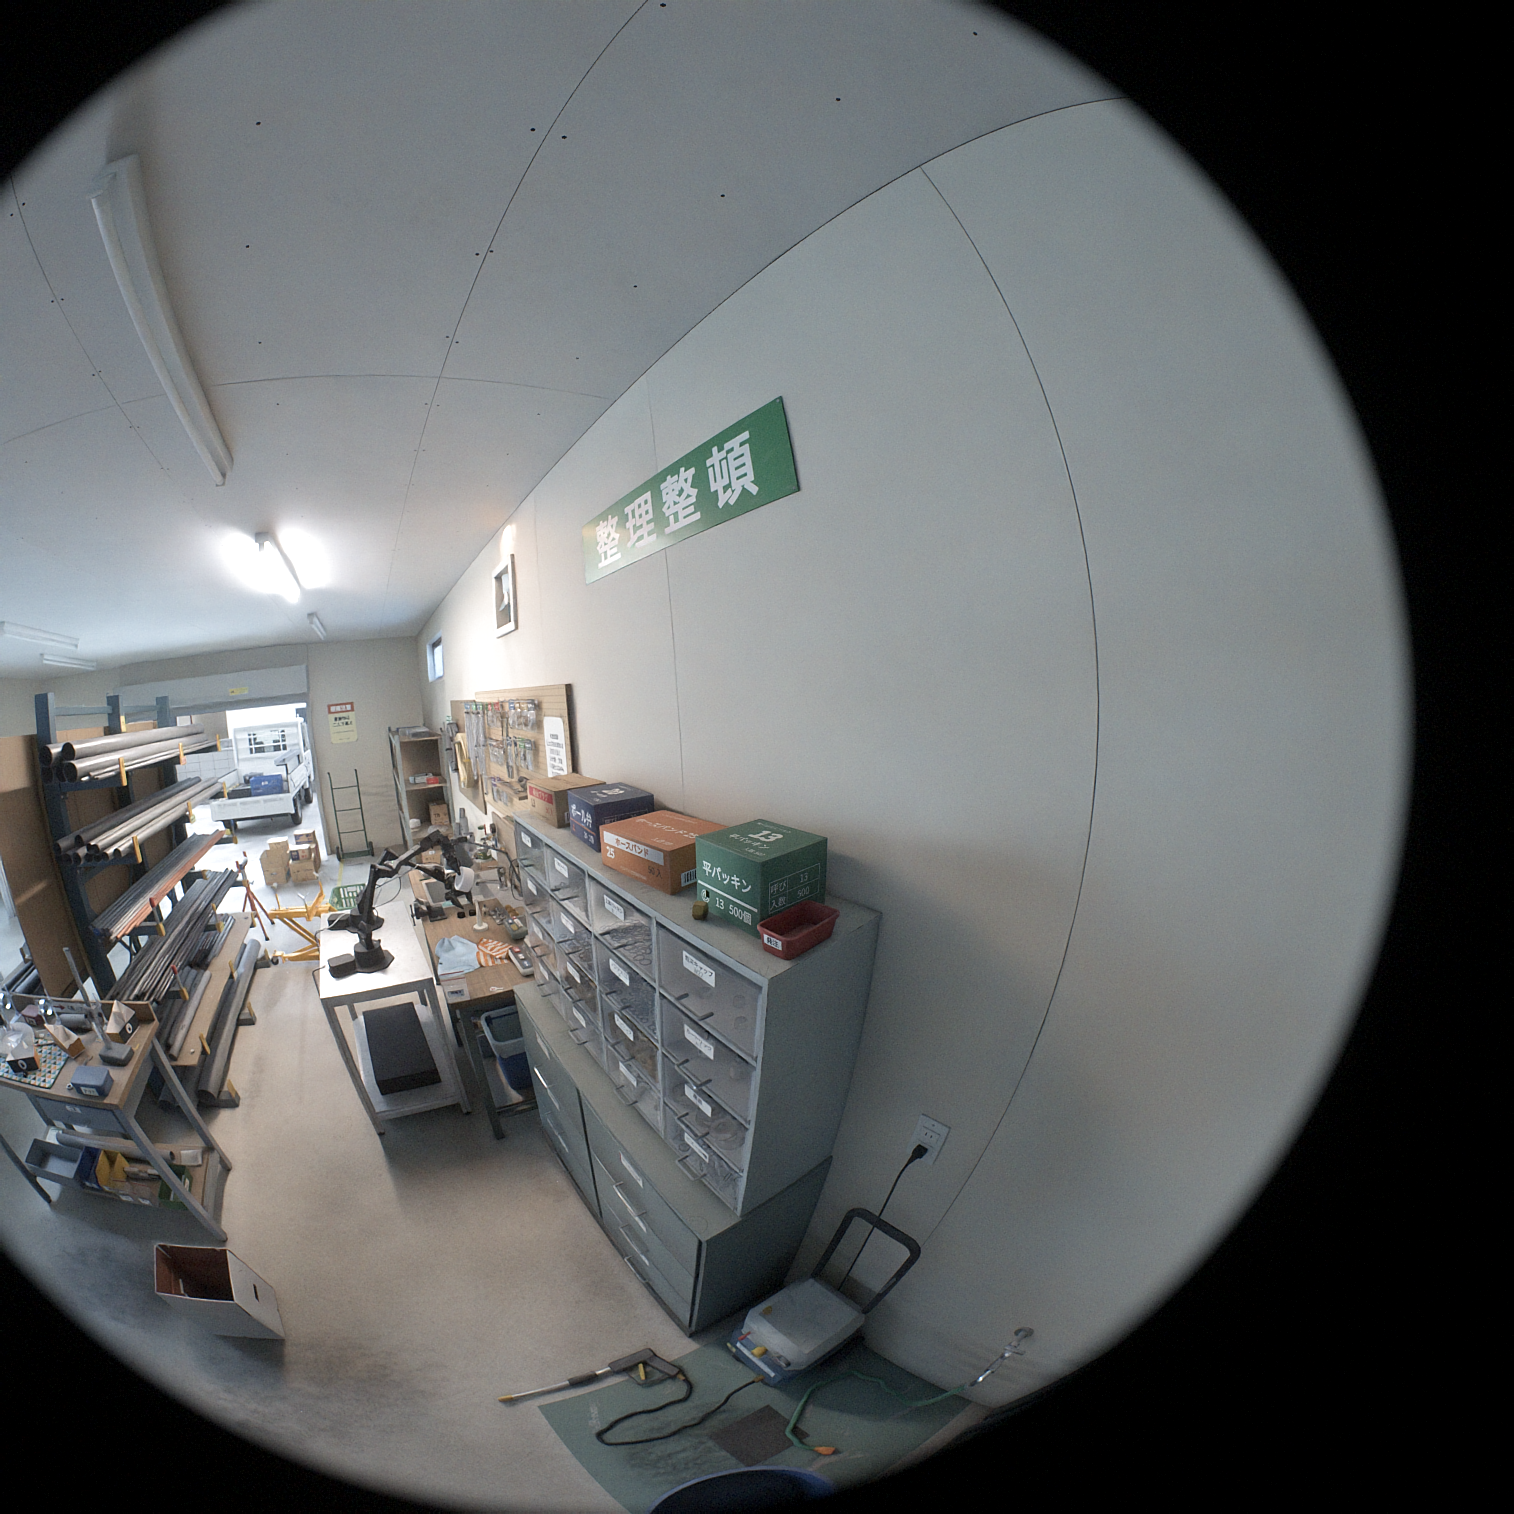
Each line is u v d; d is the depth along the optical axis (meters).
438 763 5.187
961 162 0.274
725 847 0.773
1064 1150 0.317
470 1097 1.952
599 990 1.141
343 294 0.669
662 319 0.918
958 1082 0.537
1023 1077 0.433
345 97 0.209
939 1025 0.592
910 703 0.659
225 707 5.222
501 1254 1.041
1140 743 0.348
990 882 0.542
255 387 0.873
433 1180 1.387
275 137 0.230
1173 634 0.296
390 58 0.162
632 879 1.002
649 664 1.308
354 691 6.061
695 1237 0.621
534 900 1.641
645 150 0.425
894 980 0.685
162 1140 1.084
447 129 0.336
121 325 0.436
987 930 0.539
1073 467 0.372
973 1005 0.542
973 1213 0.412
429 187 0.455
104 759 1.439
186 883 2.725
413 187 0.445
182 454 1.026
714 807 1.117
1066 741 0.442
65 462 0.727
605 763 1.600
